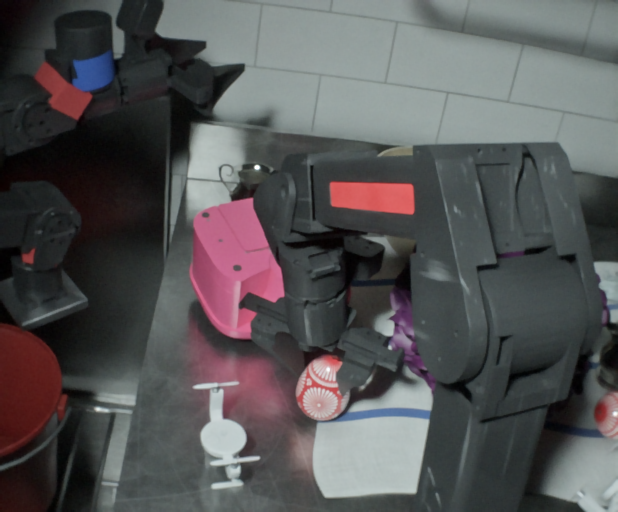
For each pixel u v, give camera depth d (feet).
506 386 1.147
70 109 2.389
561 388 1.204
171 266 3.195
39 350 3.759
